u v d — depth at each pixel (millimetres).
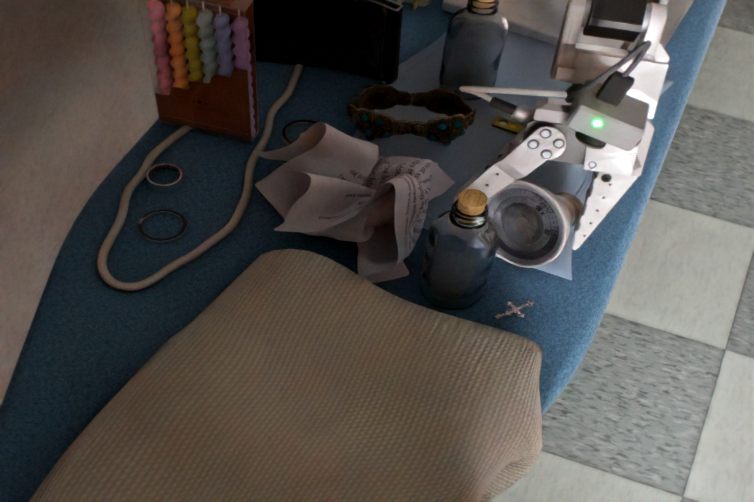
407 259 647
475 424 551
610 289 645
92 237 646
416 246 654
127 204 660
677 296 1676
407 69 764
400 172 654
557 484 1446
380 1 696
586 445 1489
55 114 716
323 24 718
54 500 497
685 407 1539
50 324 601
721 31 2141
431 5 818
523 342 594
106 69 757
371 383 575
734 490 1453
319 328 585
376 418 560
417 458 543
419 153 707
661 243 1749
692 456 1485
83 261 633
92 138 779
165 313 611
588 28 571
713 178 1857
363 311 602
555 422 1511
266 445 533
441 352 588
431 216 670
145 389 545
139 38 784
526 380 570
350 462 539
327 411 557
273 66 760
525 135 597
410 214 617
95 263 632
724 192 1836
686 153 1896
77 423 560
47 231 773
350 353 585
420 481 533
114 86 778
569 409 1527
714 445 1499
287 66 761
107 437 524
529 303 628
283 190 654
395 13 688
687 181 1849
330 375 573
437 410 561
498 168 609
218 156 697
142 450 525
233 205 669
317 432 546
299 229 626
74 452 515
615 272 652
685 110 1973
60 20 674
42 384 575
